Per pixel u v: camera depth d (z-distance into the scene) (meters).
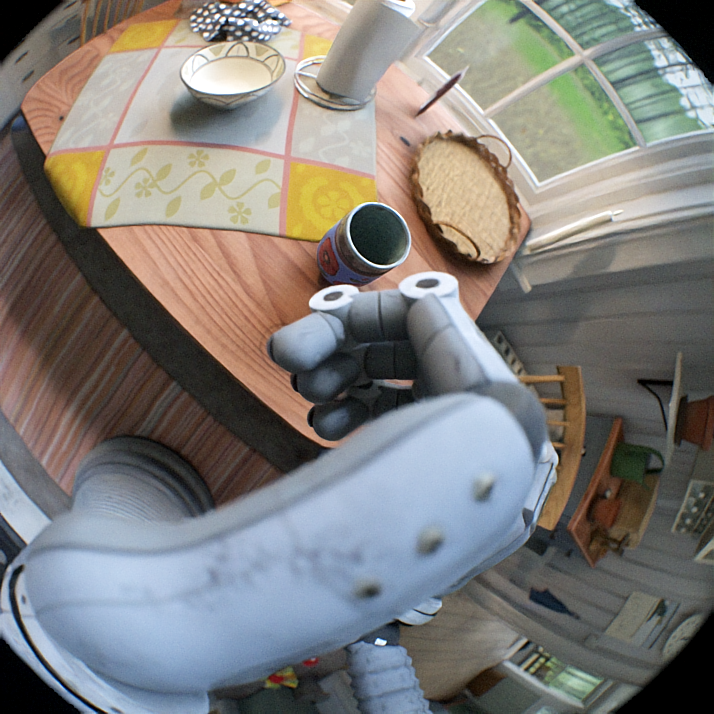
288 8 0.366
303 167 0.396
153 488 0.730
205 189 0.345
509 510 0.056
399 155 0.458
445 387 0.086
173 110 0.314
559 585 0.901
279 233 0.385
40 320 0.747
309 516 0.051
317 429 0.165
